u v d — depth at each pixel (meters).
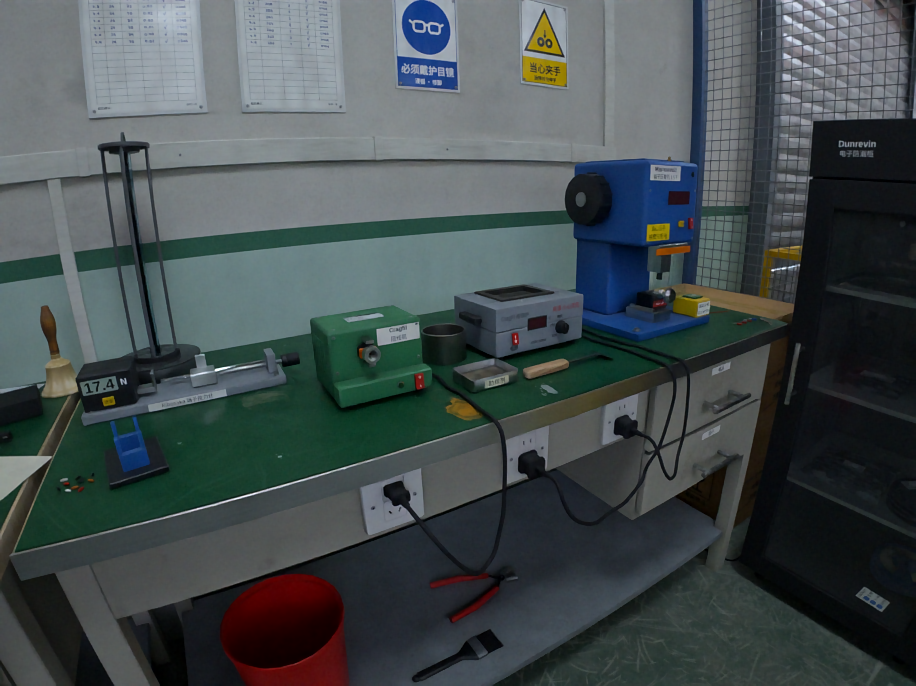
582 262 1.131
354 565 1.201
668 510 1.362
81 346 0.860
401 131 1.099
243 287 1.008
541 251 1.397
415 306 1.233
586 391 0.739
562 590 1.099
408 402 0.721
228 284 0.991
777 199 1.934
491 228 1.291
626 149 1.474
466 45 1.123
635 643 1.091
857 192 0.854
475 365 0.815
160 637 1.017
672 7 1.437
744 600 1.177
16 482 0.500
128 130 0.822
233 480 0.525
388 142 1.080
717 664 1.002
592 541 1.259
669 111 1.536
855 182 0.853
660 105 1.508
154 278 0.913
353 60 1.002
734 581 1.248
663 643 1.081
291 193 1.011
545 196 1.357
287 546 0.571
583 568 1.165
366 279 1.148
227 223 0.960
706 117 1.584
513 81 1.213
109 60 0.769
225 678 0.868
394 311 0.788
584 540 1.265
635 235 0.961
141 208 0.869
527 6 1.173
